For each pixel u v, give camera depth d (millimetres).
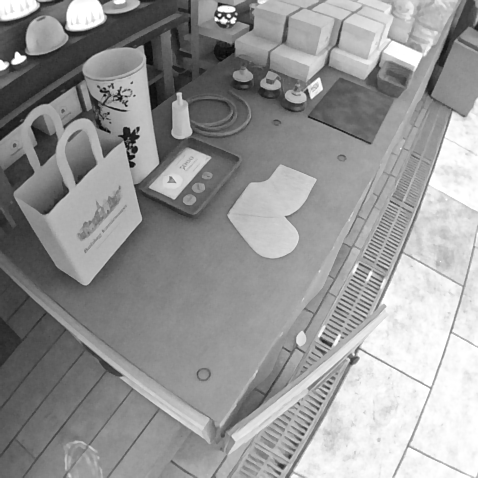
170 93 1280
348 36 1101
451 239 1951
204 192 828
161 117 975
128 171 652
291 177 869
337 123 997
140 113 700
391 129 1015
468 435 1352
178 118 881
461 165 2320
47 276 690
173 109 867
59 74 822
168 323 658
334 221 810
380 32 1098
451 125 2578
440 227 1994
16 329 1507
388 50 1191
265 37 1149
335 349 737
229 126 967
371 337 1609
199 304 683
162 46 1102
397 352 1572
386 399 1452
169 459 1275
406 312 1686
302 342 1578
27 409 1315
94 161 682
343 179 884
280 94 1056
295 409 1487
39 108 496
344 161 920
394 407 1432
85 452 1253
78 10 786
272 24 1098
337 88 1101
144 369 608
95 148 541
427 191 2146
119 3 892
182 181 841
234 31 1243
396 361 1548
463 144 2459
